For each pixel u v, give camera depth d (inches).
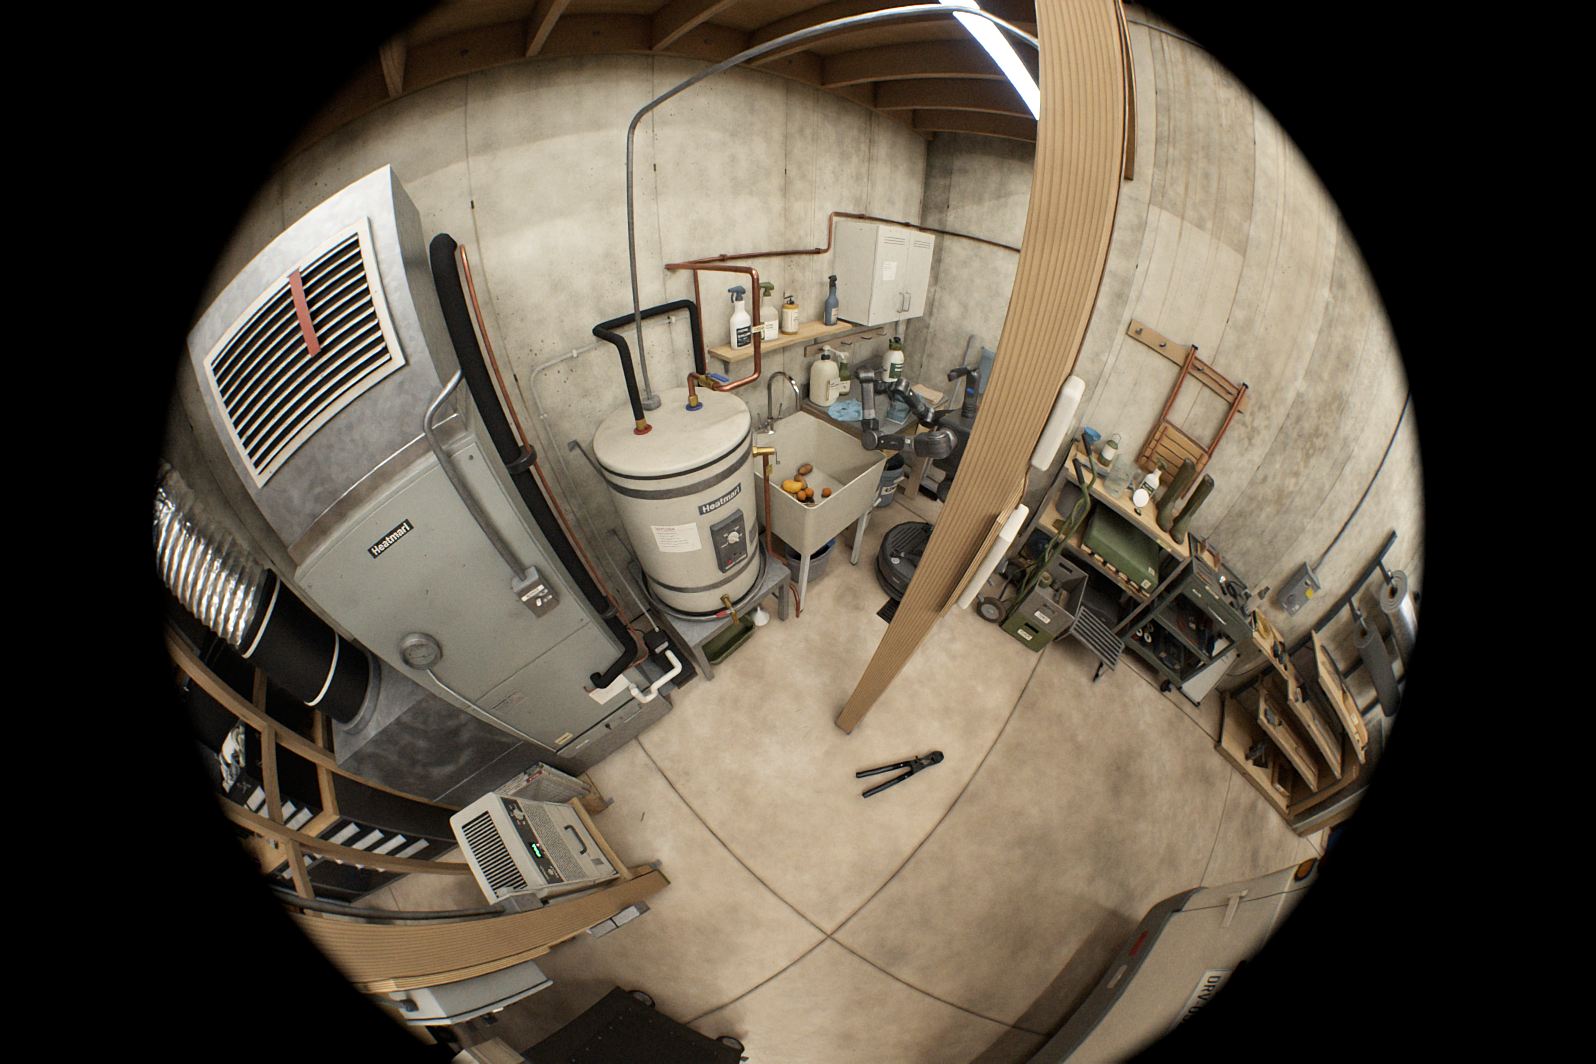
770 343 57.41
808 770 58.07
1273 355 20.32
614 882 32.93
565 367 40.51
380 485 14.75
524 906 13.48
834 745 61.47
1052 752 55.55
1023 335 13.00
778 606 83.26
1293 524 26.34
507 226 23.46
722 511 46.11
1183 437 47.92
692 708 65.91
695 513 43.65
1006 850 42.82
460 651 24.74
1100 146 4.81
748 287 53.41
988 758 57.14
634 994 20.69
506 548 25.10
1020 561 82.96
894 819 50.69
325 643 14.84
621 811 49.72
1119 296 46.38
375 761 17.25
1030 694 65.75
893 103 35.04
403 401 14.11
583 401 45.40
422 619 20.38
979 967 24.94
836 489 78.77
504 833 22.20
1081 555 69.23
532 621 30.62
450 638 23.39
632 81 18.17
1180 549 48.10
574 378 42.41
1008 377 14.74
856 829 49.81
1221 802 28.38
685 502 41.88
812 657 74.58
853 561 90.85
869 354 88.85
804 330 63.33
